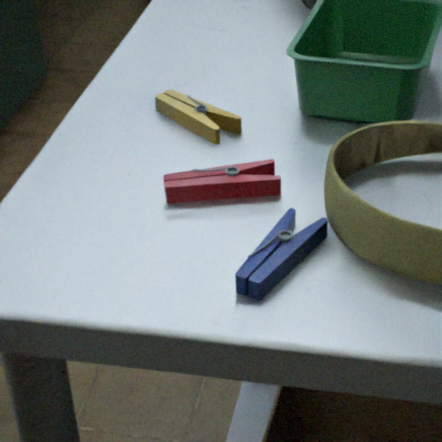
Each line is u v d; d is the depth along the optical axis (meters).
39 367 0.556
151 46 0.797
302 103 0.673
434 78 0.725
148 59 0.775
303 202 0.585
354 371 0.474
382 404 1.224
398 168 0.615
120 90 0.728
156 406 1.645
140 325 0.491
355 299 0.503
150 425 1.607
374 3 0.736
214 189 0.586
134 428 1.603
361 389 0.479
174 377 1.704
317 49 0.725
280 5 0.866
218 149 0.645
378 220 0.510
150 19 0.849
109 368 1.731
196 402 1.649
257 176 0.589
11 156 2.410
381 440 1.255
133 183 0.611
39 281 0.526
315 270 0.525
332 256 0.536
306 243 0.531
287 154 0.635
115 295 0.513
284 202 0.585
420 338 0.475
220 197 0.590
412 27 0.736
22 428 0.588
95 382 1.701
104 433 1.596
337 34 0.756
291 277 0.521
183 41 0.804
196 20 0.843
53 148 0.654
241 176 0.590
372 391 0.479
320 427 1.277
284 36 0.805
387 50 0.751
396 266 0.515
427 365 0.462
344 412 1.250
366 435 1.263
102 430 1.602
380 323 0.485
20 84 2.638
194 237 0.557
